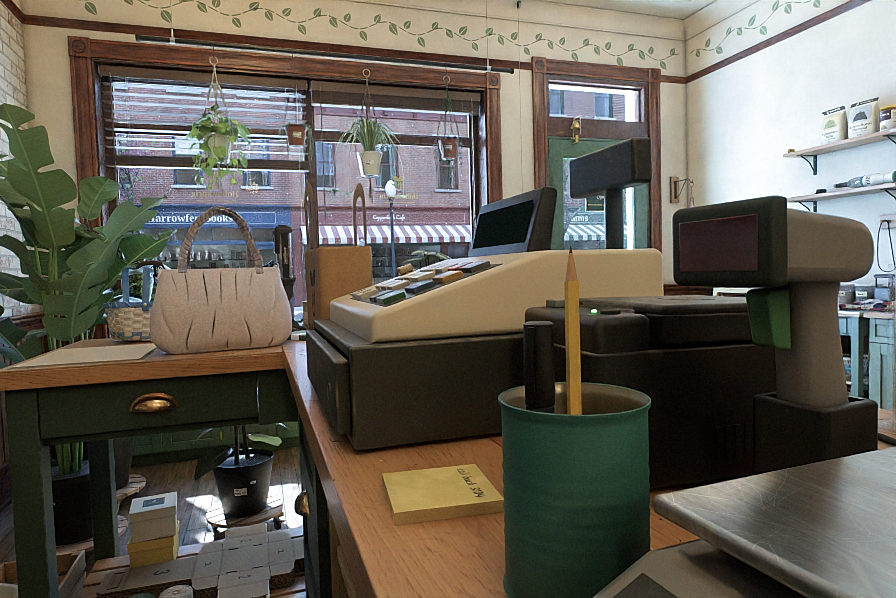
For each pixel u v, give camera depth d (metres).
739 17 4.296
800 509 0.211
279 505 2.475
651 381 0.407
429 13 4.126
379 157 3.357
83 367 1.250
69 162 3.456
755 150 4.212
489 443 0.546
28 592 1.256
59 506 2.125
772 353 0.432
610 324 0.400
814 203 3.785
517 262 0.583
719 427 0.422
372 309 0.570
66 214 2.115
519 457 0.273
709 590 0.194
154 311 1.404
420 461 0.500
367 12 3.986
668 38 4.769
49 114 3.415
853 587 0.160
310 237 4.081
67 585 1.678
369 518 0.387
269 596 1.503
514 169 4.380
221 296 1.446
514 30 4.339
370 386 0.522
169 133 3.787
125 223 2.156
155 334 1.398
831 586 0.161
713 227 0.323
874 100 3.322
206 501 2.779
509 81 4.341
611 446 0.257
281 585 1.604
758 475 0.246
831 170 3.667
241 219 1.535
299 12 3.843
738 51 4.318
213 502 2.764
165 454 3.380
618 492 0.259
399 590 0.298
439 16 4.150
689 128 4.834
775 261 0.292
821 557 0.176
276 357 1.375
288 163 3.918
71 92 3.446
